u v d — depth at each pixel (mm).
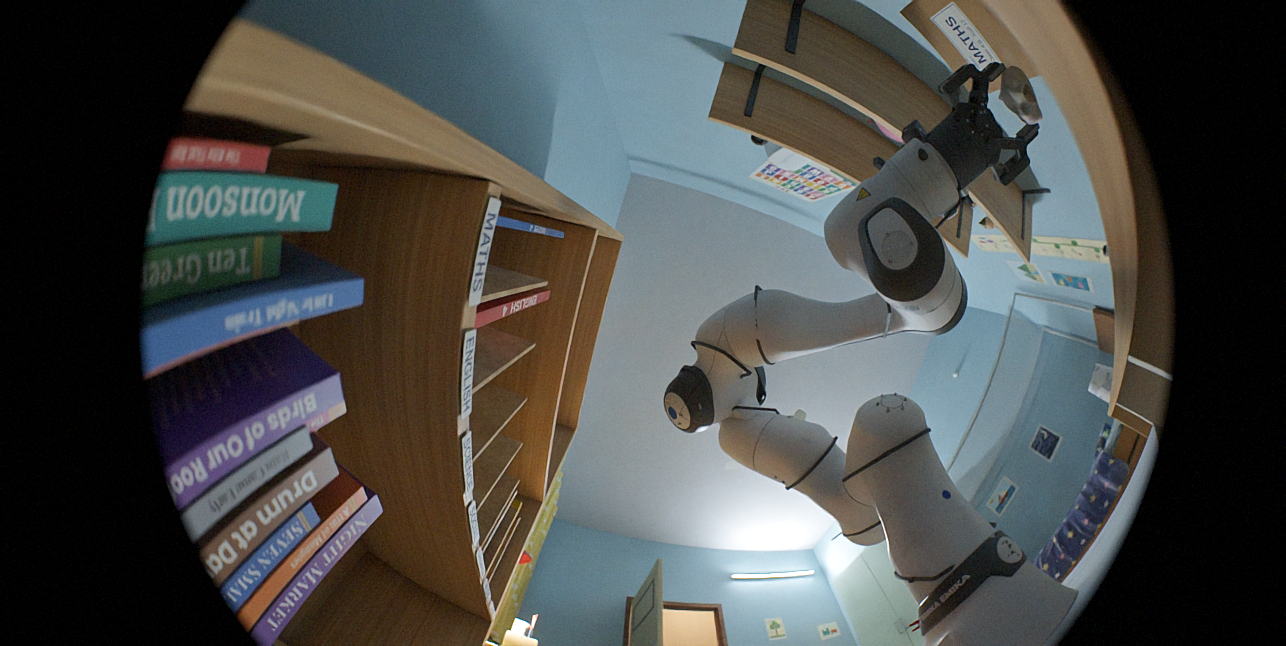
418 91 247
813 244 2264
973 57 130
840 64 366
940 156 190
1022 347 1200
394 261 160
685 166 1715
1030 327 1136
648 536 2845
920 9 136
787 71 385
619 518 2788
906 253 209
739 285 2332
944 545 130
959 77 129
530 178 202
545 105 612
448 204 154
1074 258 319
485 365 287
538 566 2091
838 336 370
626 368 2458
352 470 203
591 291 851
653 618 1349
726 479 2678
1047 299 669
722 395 481
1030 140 104
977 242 865
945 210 225
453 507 201
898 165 229
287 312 51
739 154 1287
